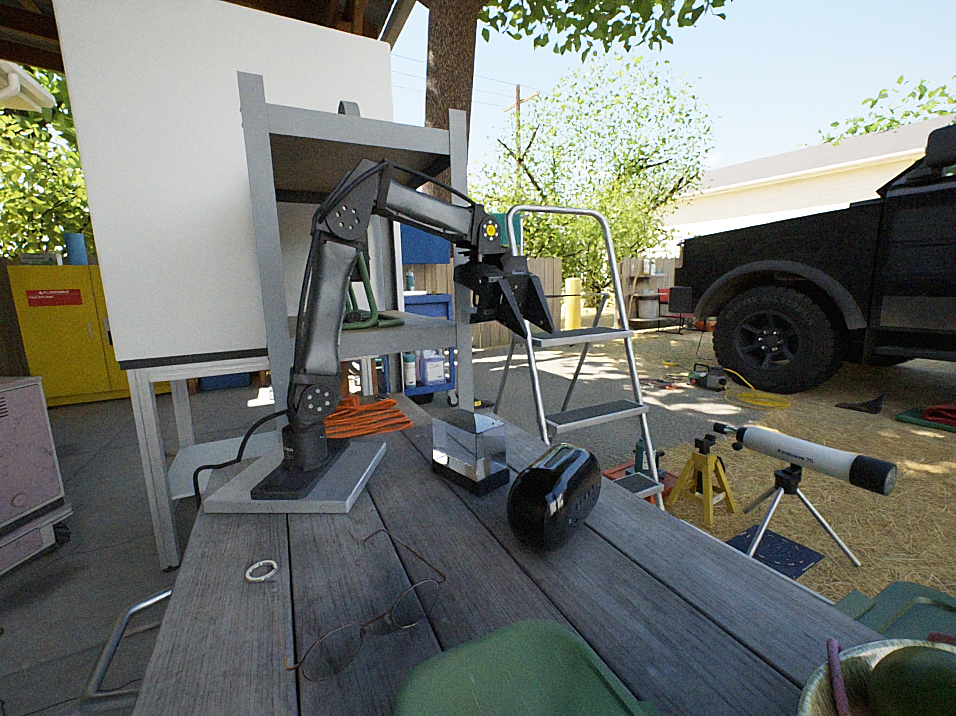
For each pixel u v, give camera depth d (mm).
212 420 2747
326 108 1296
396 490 575
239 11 1159
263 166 678
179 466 1515
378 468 645
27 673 953
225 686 299
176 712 281
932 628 677
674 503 1554
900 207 2314
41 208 4613
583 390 3245
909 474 1776
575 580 394
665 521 485
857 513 1496
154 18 1076
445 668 234
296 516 517
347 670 308
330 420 1132
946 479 1728
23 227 4887
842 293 2569
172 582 1236
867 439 2150
